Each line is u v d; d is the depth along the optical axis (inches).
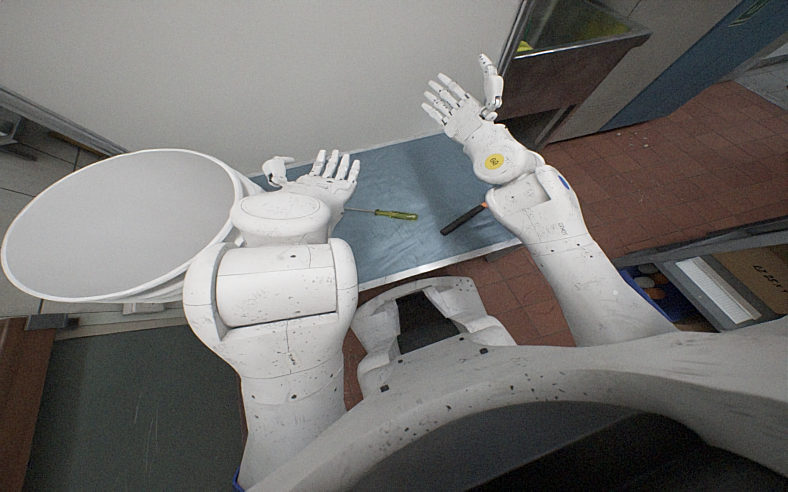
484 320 11.87
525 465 2.28
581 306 10.97
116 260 15.65
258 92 21.11
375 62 21.64
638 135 69.35
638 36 31.28
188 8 14.87
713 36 42.36
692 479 2.00
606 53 32.85
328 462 3.18
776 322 5.81
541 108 40.79
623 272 40.04
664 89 54.54
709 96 76.35
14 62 14.88
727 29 41.64
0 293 18.88
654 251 47.47
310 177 12.90
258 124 24.18
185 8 14.84
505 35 22.86
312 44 18.78
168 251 19.39
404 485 2.56
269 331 5.74
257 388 6.41
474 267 52.59
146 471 22.61
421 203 28.05
